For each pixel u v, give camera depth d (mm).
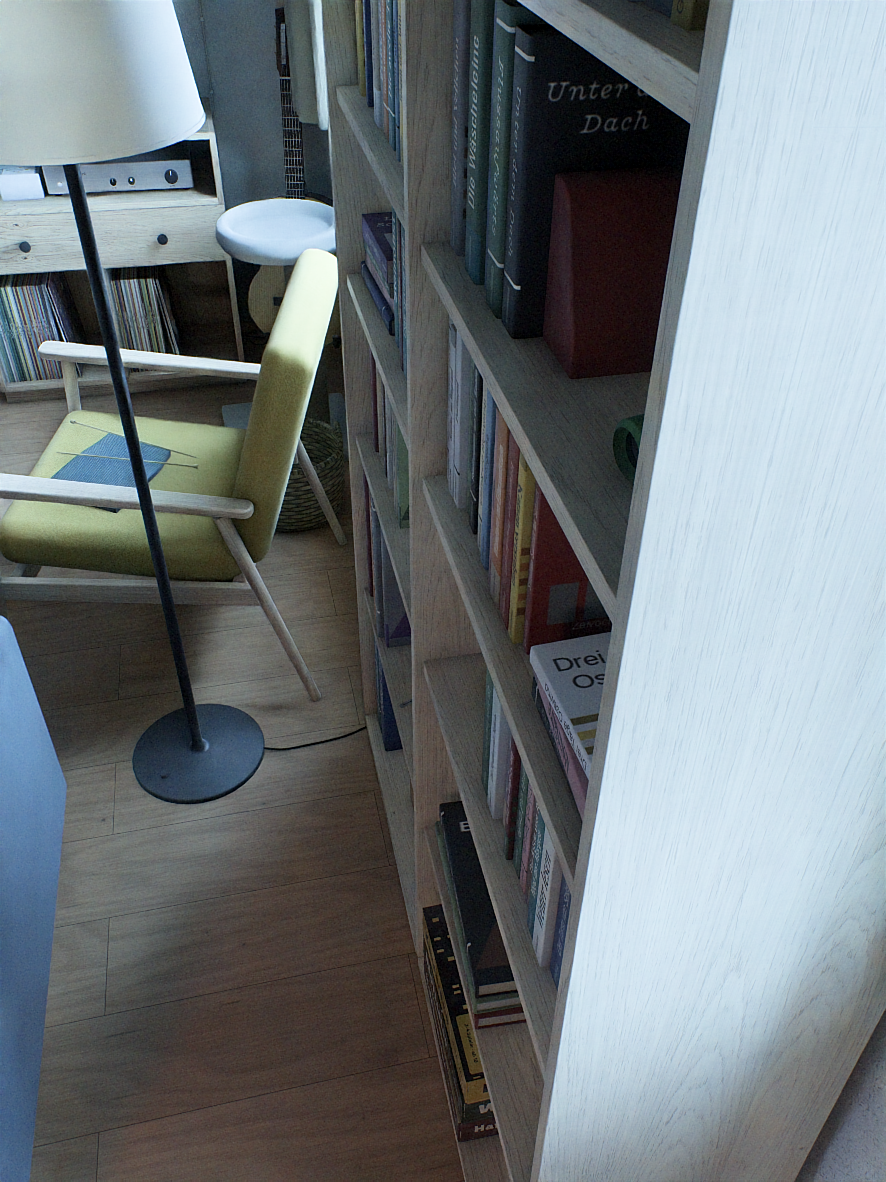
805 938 756
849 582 524
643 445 457
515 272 772
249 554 2126
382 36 1152
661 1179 999
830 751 614
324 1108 1636
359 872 1976
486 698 1062
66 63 1209
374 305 1474
